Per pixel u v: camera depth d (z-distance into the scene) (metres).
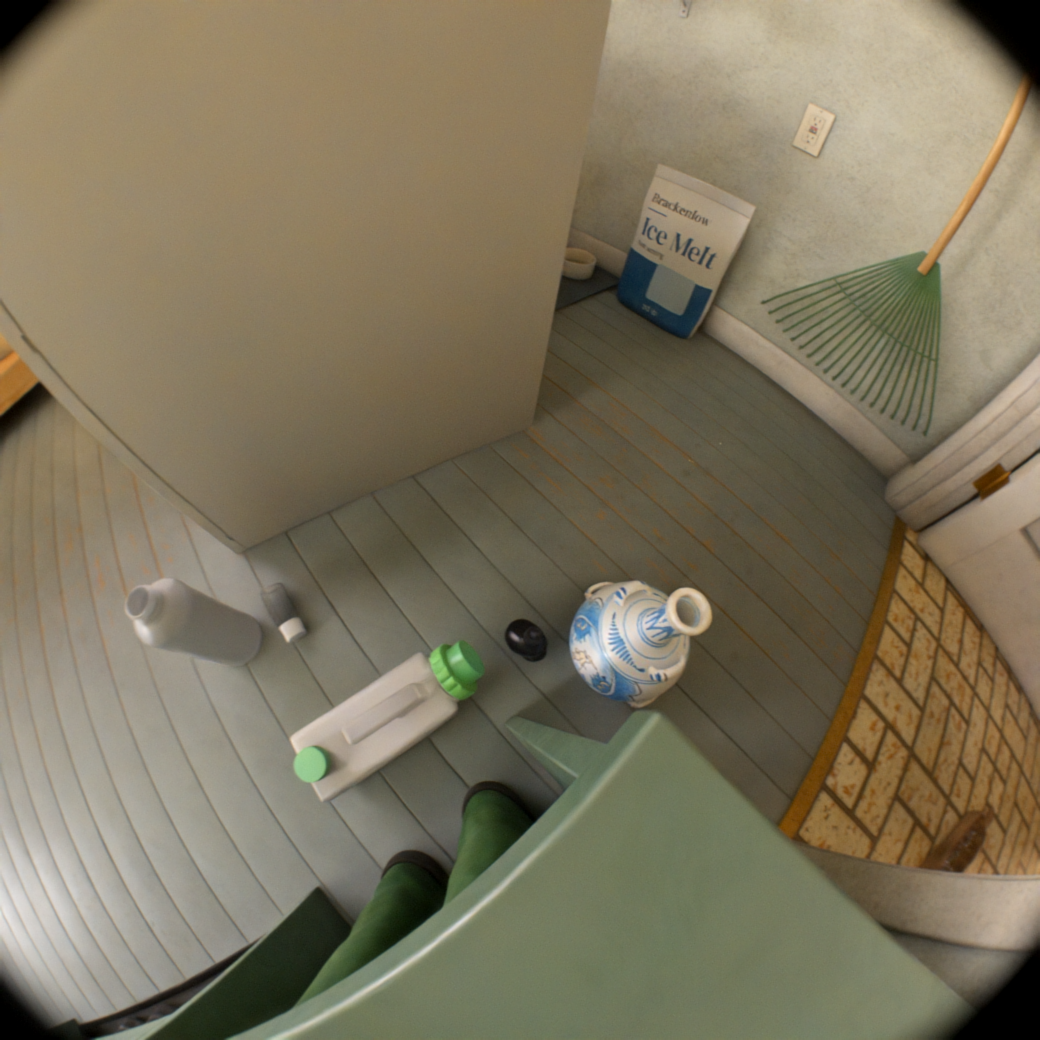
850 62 0.308
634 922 0.064
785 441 0.820
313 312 0.346
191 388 0.326
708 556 0.644
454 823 0.421
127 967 0.208
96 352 0.234
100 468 0.634
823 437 0.849
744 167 0.655
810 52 0.351
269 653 0.505
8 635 0.423
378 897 0.274
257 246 0.263
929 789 0.420
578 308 1.012
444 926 0.065
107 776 0.367
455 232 0.354
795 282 0.748
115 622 0.488
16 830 0.253
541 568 0.610
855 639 0.577
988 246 0.333
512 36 0.202
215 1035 0.092
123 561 0.542
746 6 0.351
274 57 0.147
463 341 0.488
